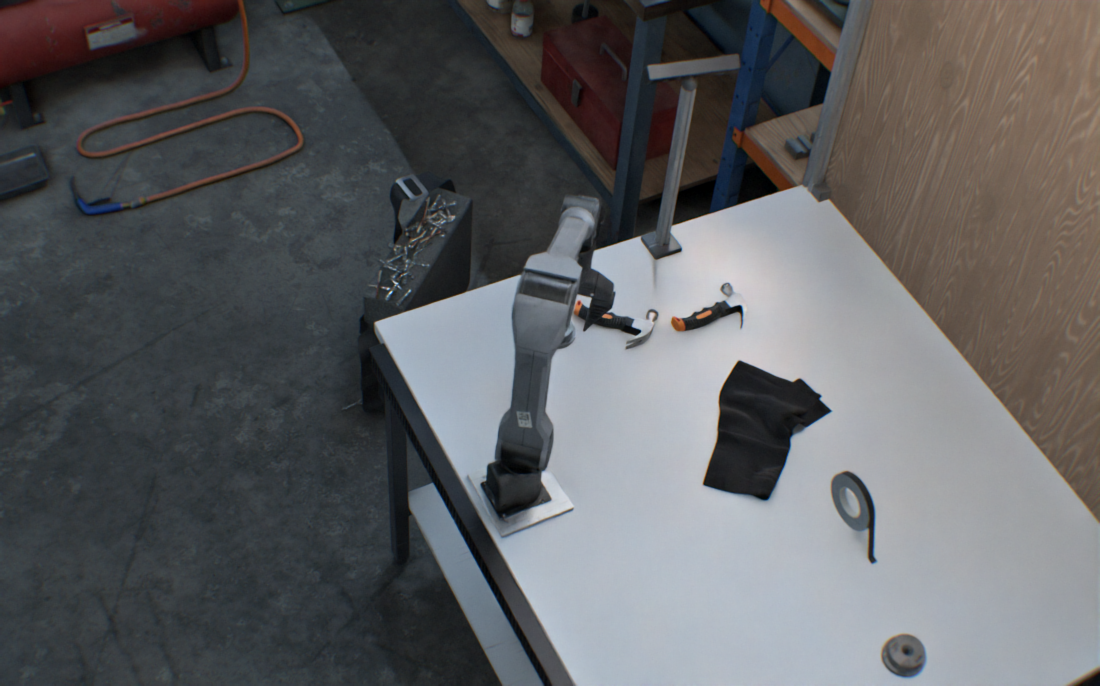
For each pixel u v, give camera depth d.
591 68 3.692
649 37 3.182
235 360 3.435
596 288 2.364
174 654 2.903
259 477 3.215
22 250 3.624
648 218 3.863
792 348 2.538
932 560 2.259
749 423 2.409
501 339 2.502
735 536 2.266
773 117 3.881
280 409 3.347
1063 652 2.158
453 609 3.030
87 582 2.996
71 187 3.791
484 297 2.565
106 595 2.980
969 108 2.315
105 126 3.948
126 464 3.208
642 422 2.404
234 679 2.878
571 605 2.161
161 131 3.963
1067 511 2.341
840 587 2.215
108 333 3.461
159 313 3.516
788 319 2.584
